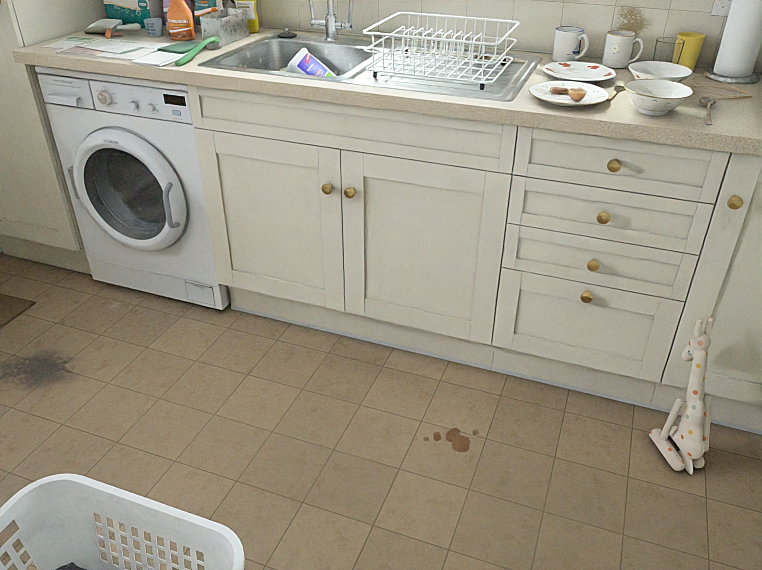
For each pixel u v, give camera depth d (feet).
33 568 5.178
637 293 5.926
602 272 5.967
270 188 6.809
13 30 6.915
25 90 7.283
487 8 6.927
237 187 6.955
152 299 8.353
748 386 6.001
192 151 6.982
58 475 4.872
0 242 9.166
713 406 6.479
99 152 7.331
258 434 6.402
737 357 5.922
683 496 5.806
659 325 6.006
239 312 8.125
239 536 5.436
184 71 6.278
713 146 4.957
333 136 6.207
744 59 5.967
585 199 5.676
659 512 5.661
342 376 7.129
